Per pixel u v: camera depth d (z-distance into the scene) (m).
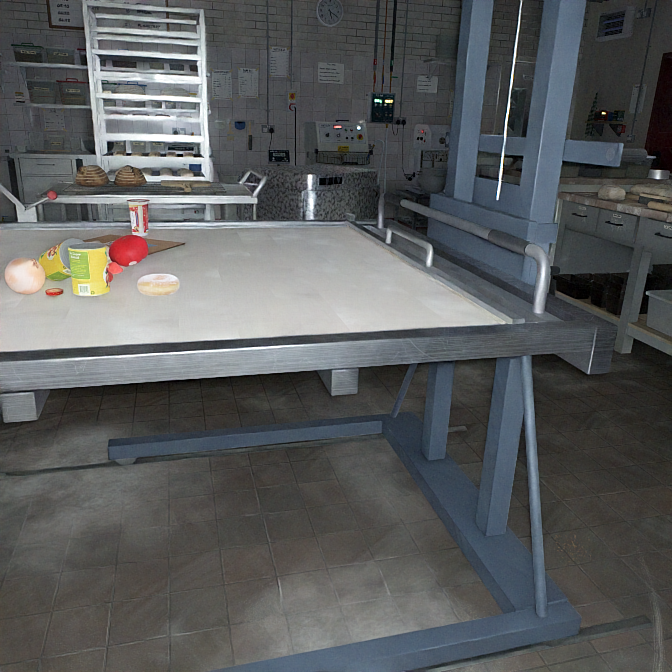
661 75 6.299
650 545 1.956
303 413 2.751
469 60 1.763
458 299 1.360
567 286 4.083
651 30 6.383
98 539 1.889
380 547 1.901
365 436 2.559
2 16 5.840
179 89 3.696
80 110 6.276
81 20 6.007
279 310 1.235
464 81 1.783
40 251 1.673
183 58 3.497
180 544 1.881
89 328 1.091
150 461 2.317
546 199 1.486
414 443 2.328
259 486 2.193
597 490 2.245
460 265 1.695
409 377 2.366
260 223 2.190
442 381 2.111
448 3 6.872
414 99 7.133
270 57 6.576
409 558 1.857
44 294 1.283
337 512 2.063
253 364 0.996
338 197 3.634
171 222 2.110
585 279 4.081
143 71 6.060
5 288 1.316
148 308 1.216
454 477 2.113
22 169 5.712
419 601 1.691
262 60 6.567
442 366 2.090
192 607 1.641
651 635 1.606
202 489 2.162
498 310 1.215
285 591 1.709
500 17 7.075
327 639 1.556
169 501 2.088
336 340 1.031
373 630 1.589
